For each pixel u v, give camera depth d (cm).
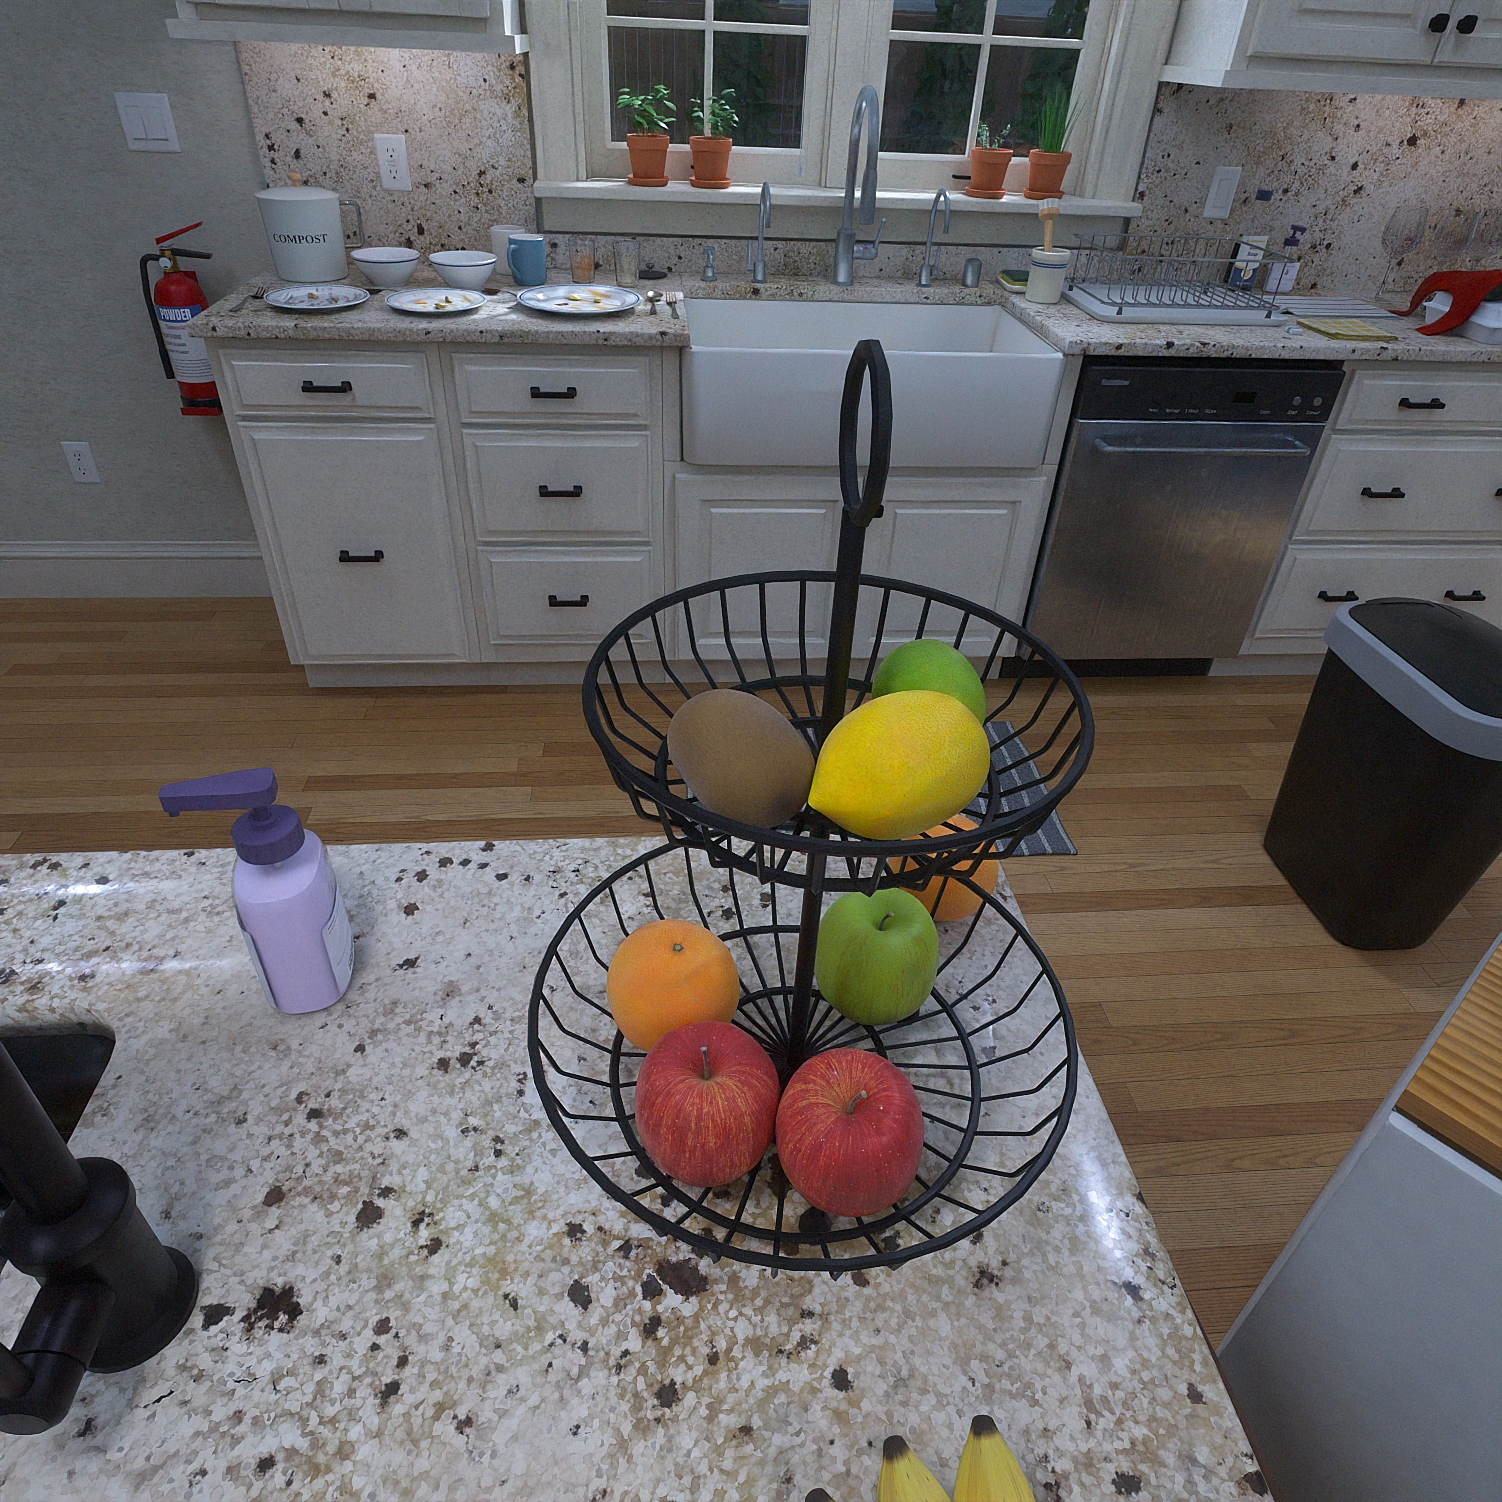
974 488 230.3
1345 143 248.9
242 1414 43.8
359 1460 42.6
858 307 247.6
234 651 269.5
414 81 224.7
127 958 64.4
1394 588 256.8
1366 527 245.5
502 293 224.9
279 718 244.9
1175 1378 46.5
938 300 248.8
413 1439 43.3
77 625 277.3
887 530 235.7
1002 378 213.5
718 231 248.5
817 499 228.5
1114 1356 47.2
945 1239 43.4
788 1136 47.7
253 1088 57.0
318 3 190.0
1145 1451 44.1
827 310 247.4
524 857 73.7
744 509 229.1
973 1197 53.4
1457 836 173.7
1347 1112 165.6
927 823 38.9
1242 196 254.0
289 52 219.6
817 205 241.2
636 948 54.7
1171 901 205.0
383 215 239.6
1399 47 210.1
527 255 227.6
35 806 214.7
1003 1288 49.6
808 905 49.5
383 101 226.4
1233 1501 42.7
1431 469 237.8
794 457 220.1
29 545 280.8
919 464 223.6
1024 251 257.2
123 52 218.7
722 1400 45.0
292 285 222.8
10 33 215.1
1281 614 258.4
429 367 206.1
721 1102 47.5
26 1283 47.9
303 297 210.7
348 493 218.0
